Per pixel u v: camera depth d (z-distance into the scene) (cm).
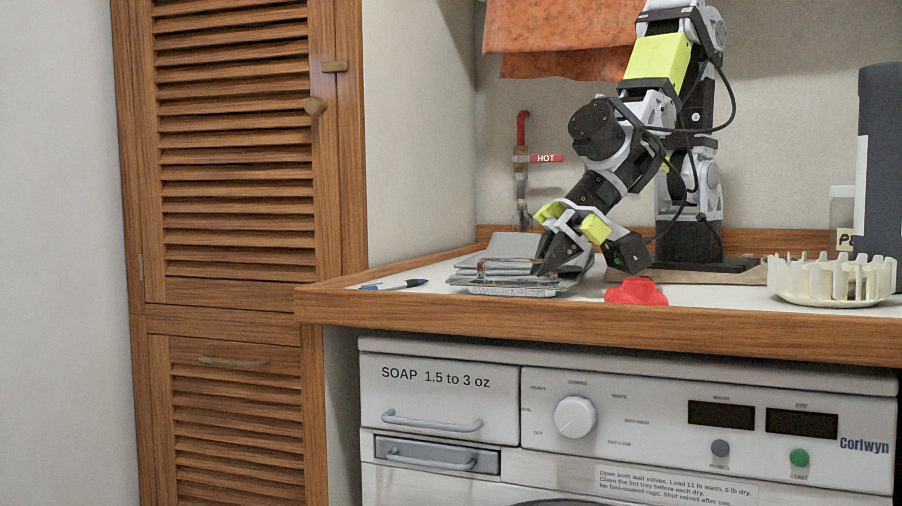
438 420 94.3
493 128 151.8
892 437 75.2
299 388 121.3
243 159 121.1
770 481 80.6
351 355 105.4
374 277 113.4
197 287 127.0
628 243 97.1
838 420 76.9
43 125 117.6
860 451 76.4
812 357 74.7
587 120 92.7
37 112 116.6
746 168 134.7
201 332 127.7
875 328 72.3
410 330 91.5
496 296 87.9
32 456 117.6
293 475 124.4
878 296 86.4
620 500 87.1
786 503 80.0
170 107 126.2
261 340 123.1
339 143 113.8
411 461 93.1
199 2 121.9
